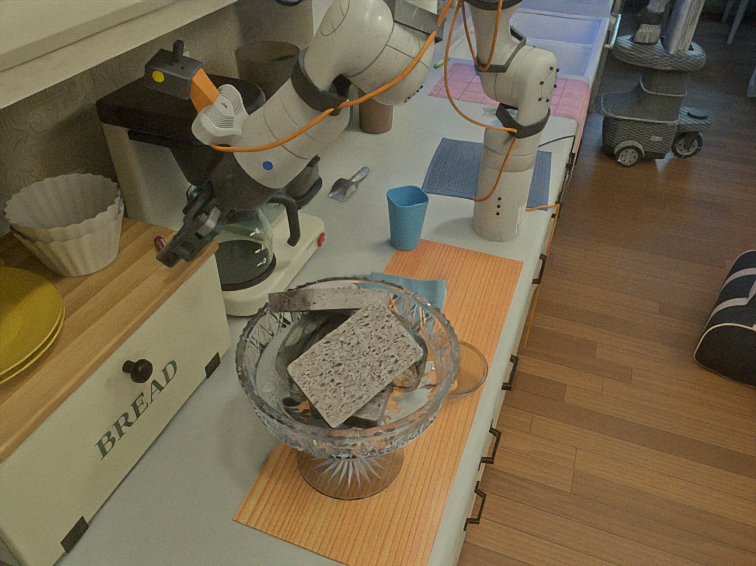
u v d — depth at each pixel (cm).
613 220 283.7
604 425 190.6
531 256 105.9
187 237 61.6
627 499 170.5
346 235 109.9
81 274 68.8
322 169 129.1
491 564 155.4
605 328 225.6
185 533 65.3
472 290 97.7
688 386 203.8
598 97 335.2
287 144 57.5
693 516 166.8
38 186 69.9
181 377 75.3
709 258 261.3
